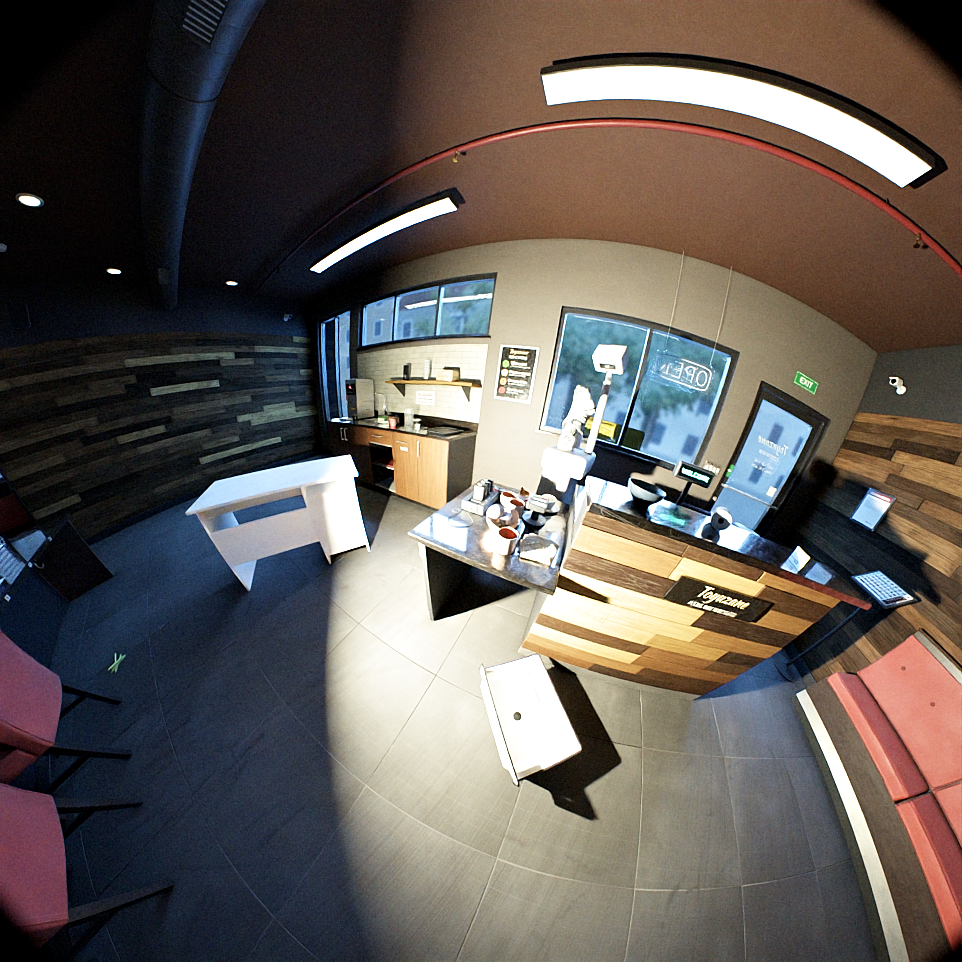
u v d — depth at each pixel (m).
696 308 0.975
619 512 0.457
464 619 1.261
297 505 2.001
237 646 0.678
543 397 1.864
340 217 0.754
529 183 0.598
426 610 1.272
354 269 1.547
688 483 0.647
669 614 0.609
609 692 0.892
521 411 2.006
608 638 0.775
